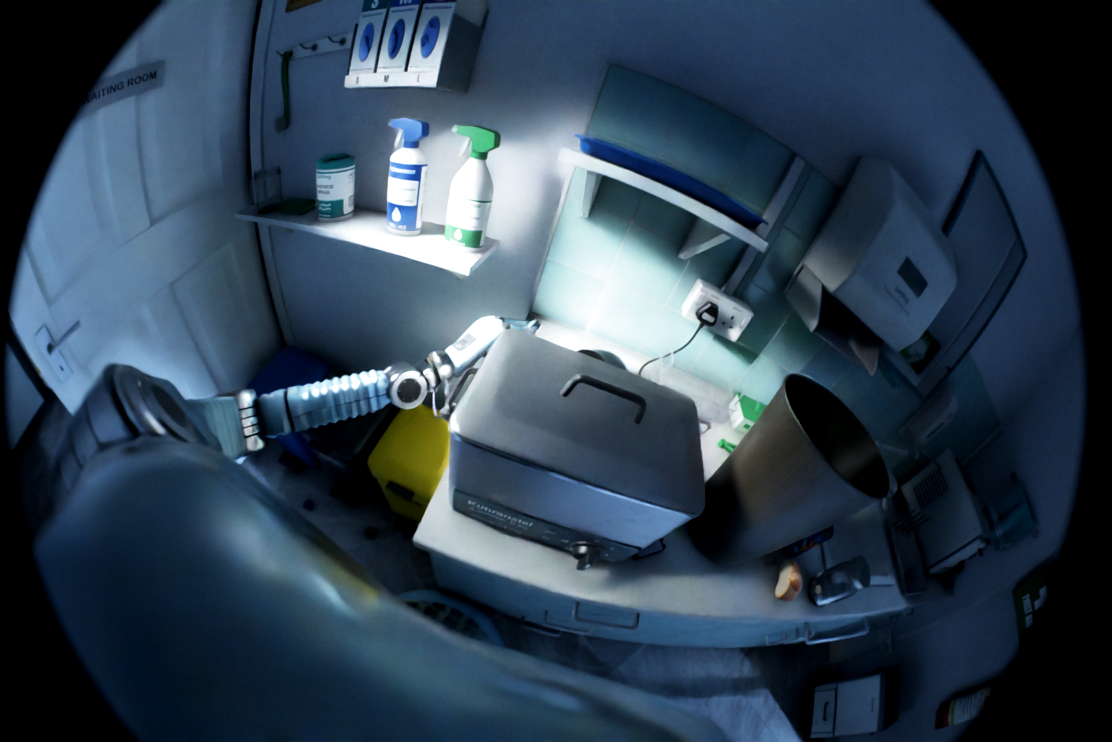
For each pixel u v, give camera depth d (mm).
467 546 400
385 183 639
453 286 812
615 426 325
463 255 603
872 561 579
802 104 320
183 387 648
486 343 543
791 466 301
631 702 62
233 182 578
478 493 356
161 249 411
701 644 875
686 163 483
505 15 339
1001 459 406
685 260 618
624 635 816
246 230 736
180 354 604
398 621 55
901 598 431
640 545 361
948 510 492
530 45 385
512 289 781
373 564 1009
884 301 364
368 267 822
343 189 557
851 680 631
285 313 1030
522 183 597
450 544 395
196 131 334
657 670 955
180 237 467
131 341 386
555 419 311
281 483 1066
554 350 383
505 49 395
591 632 638
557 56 395
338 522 1066
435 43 318
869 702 444
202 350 713
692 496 292
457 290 817
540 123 501
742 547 400
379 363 1097
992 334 323
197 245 547
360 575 77
